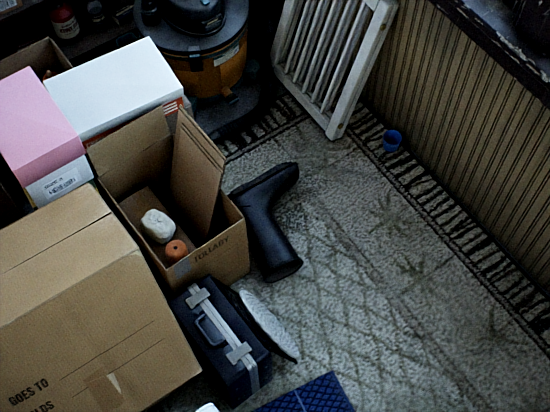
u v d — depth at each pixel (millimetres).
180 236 2438
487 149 2470
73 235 1808
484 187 2611
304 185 2846
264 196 2714
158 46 2696
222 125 2950
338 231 2740
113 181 2451
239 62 2907
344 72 2803
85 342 1711
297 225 2756
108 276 1670
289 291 2616
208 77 2849
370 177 2863
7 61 2626
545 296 2590
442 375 2449
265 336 2295
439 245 2703
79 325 1682
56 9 3023
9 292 1685
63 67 2762
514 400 2402
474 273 2642
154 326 1799
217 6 2646
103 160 2340
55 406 1741
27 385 1676
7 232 1908
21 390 1674
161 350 1843
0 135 1987
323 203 2805
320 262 2674
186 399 2419
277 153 2929
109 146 2314
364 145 2943
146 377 1853
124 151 2376
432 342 2509
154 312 1781
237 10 2776
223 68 2837
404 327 2539
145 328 1787
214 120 3027
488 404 2396
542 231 2439
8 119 2015
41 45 2671
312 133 2978
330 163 2900
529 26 1987
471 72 2324
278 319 2561
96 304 1682
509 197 2508
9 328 1594
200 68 2747
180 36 2711
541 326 2534
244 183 2750
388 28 2543
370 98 3023
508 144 2354
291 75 3065
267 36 3267
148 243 2426
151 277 1734
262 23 2999
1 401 1661
